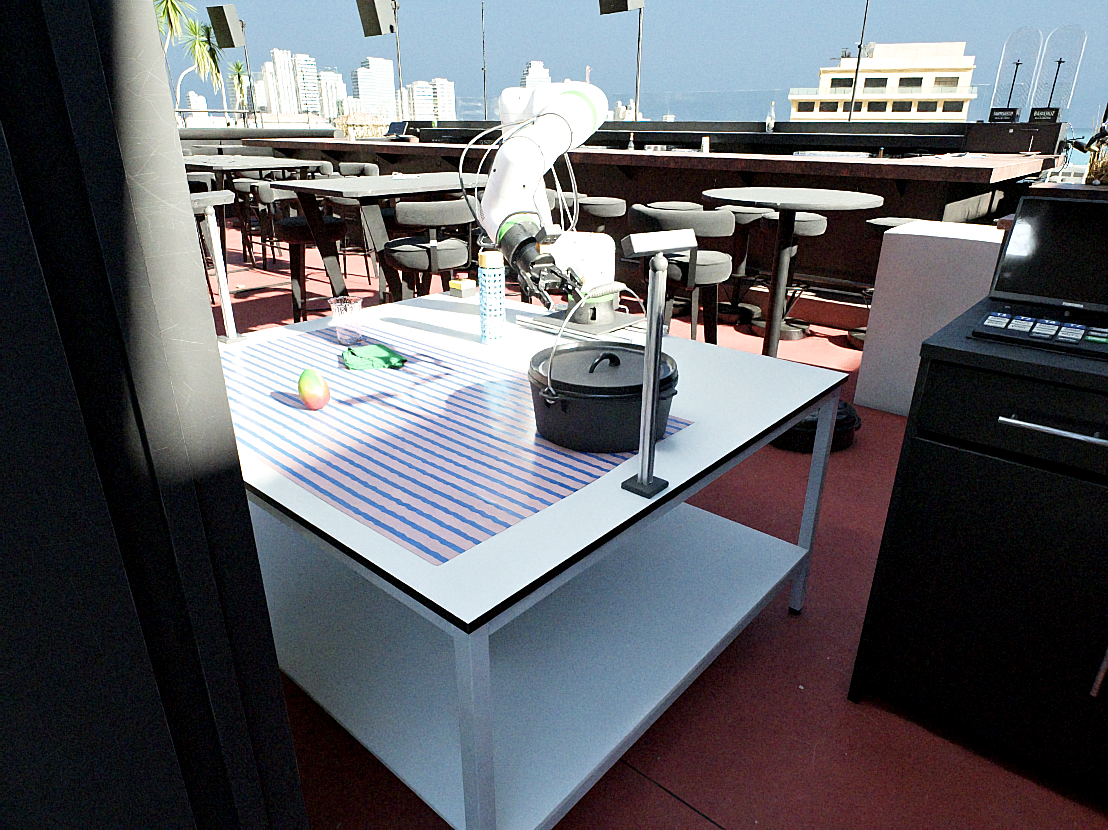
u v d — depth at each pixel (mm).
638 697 1460
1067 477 1307
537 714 1416
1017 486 1367
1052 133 5819
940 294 3222
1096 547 1309
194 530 625
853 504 2671
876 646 1666
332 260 4081
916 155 6370
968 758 1602
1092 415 1254
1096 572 1321
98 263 527
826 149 7256
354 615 1697
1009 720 1509
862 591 2173
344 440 1401
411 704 1439
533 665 1544
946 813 1473
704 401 1613
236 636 700
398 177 4085
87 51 479
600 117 1795
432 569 1001
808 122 7190
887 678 1671
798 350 4488
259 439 1403
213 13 13276
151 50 517
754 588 1805
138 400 562
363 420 1497
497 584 969
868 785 1535
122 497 583
